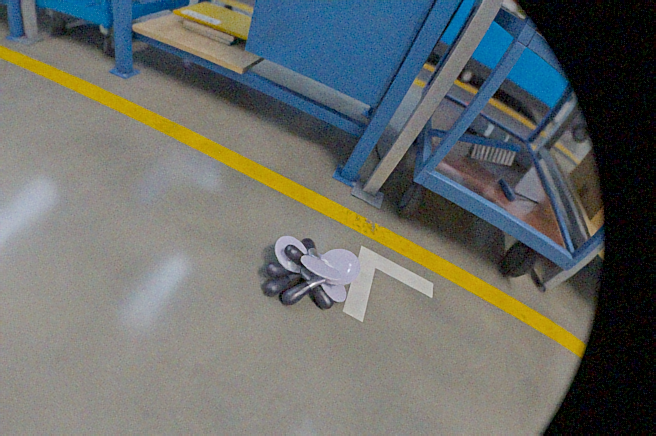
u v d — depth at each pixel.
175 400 0.495
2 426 0.400
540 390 0.656
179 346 0.551
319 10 0.706
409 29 0.651
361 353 0.625
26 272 0.562
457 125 0.630
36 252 0.592
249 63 0.960
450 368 0.647
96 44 1.194
